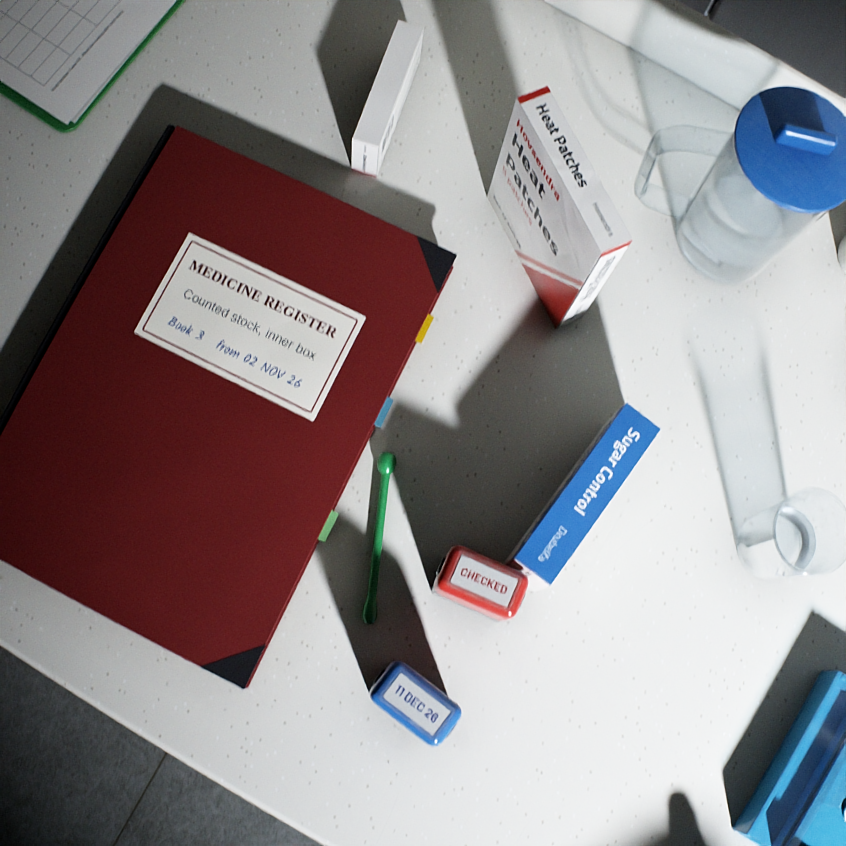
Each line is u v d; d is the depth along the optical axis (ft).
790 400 2.418
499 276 2.429
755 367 2.428
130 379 2.244
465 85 2.525
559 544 2.106
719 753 2.241
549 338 2.407
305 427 2.249
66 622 2.205
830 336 2.458
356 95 2.500
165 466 2.212
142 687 2.190
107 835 4.858
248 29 2.520
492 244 2.444
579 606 2.288
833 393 2.429
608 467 2.145
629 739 2.236
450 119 2.504
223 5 2.530
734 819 2.213
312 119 2.480
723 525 2.346
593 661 2.266
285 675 2.216
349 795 2.174
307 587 2.257
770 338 2.446
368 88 2.506
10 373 2.307
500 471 2.337
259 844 4.903
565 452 2.356
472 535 2.304
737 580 2.323
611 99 2.546
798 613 2.316
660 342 2.424
